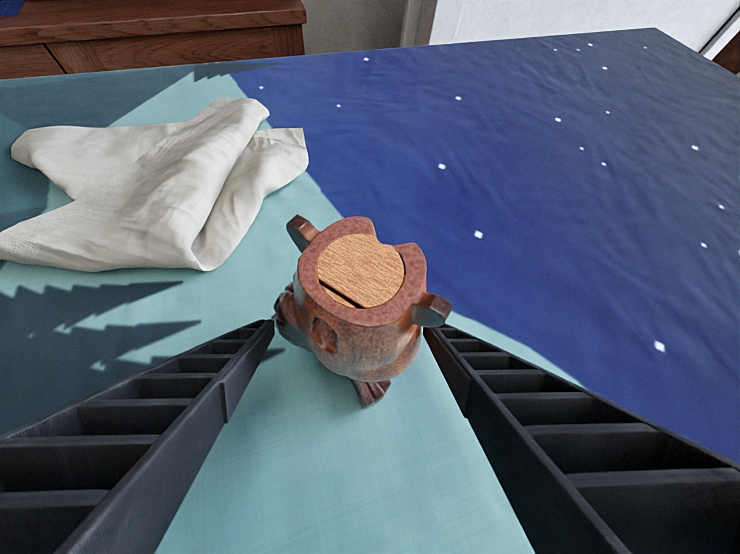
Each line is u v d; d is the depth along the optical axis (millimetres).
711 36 740
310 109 302
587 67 384
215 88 311
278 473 147
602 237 238
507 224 239
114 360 169
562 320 199
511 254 224
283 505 141
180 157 224
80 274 195
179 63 640
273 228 223
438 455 155
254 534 135
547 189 263
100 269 186
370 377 118
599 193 264
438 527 140
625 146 302
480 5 505
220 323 184
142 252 181
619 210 255
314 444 154
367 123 296
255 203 218
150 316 184
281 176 235
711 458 51
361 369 111
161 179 210
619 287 215
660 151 301
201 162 219
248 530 136
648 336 196
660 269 225
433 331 110
